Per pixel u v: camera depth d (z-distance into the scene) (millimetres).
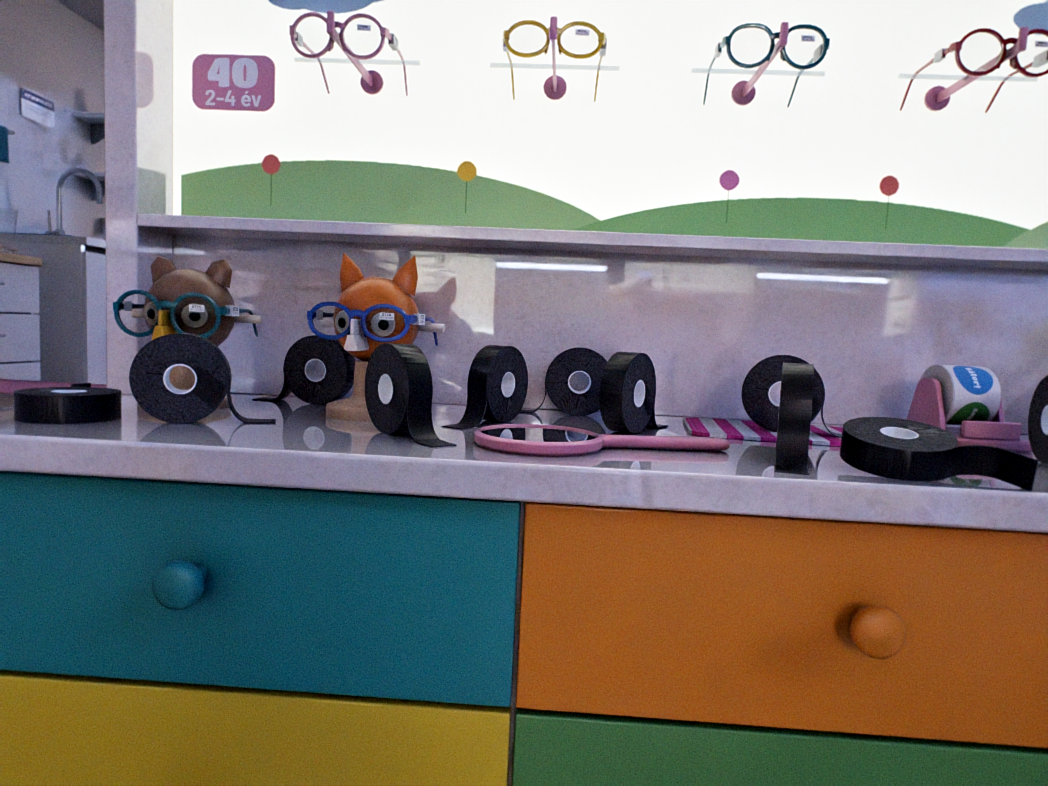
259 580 565
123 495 565
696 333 892
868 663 543
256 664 571
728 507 526
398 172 894
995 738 543
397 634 562
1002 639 536
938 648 539
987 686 539
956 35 843
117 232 841
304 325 920
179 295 742
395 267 906
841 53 853
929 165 858
